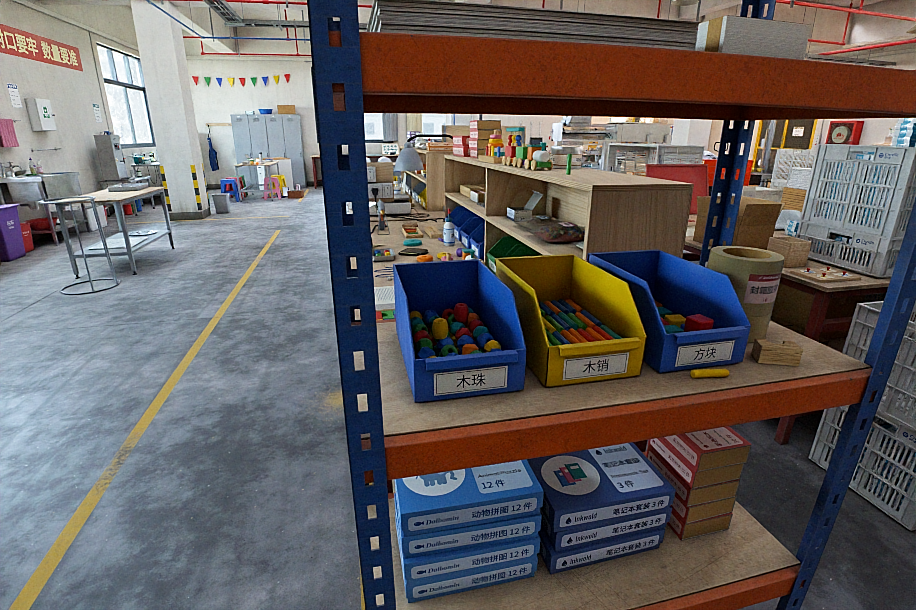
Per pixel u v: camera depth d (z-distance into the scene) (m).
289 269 4.702
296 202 9.427
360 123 0.403
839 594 1.338
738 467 0.870
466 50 0.406
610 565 0.848
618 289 0.708
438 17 0.454
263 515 1.648
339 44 0.382
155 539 1.535
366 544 0.561
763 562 0.846
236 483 1.800
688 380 0.664
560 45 0.422
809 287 1.839
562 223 1.425
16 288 4.114
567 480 0.849
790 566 0.839
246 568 1.439
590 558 0.838
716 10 7.638
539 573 0.833
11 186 5.444
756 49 0.560
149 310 3.591
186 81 7.141
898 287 0.660
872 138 9.836
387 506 0.548
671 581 0.814
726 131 0.921
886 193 1.786
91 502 1.684
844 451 0.720
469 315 0.770
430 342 0.675
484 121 2.091
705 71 0.461
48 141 6.474
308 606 1.322
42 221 5.704
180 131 7.068
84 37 7.535
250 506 1.687
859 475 1.720
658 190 1.044
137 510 1.655
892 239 1.782
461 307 0.729
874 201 1.833
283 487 1.783
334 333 3.186
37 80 6.276
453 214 2.607
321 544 1.532
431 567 0.753
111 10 8.502
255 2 6.196
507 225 1.642
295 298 3.866
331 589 1.376
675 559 0.858
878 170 1.807
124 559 1.455
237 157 11.392
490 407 0.599
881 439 1.634
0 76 5.550
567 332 0.699
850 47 9.026
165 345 2.989
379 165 2.737
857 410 0.732
